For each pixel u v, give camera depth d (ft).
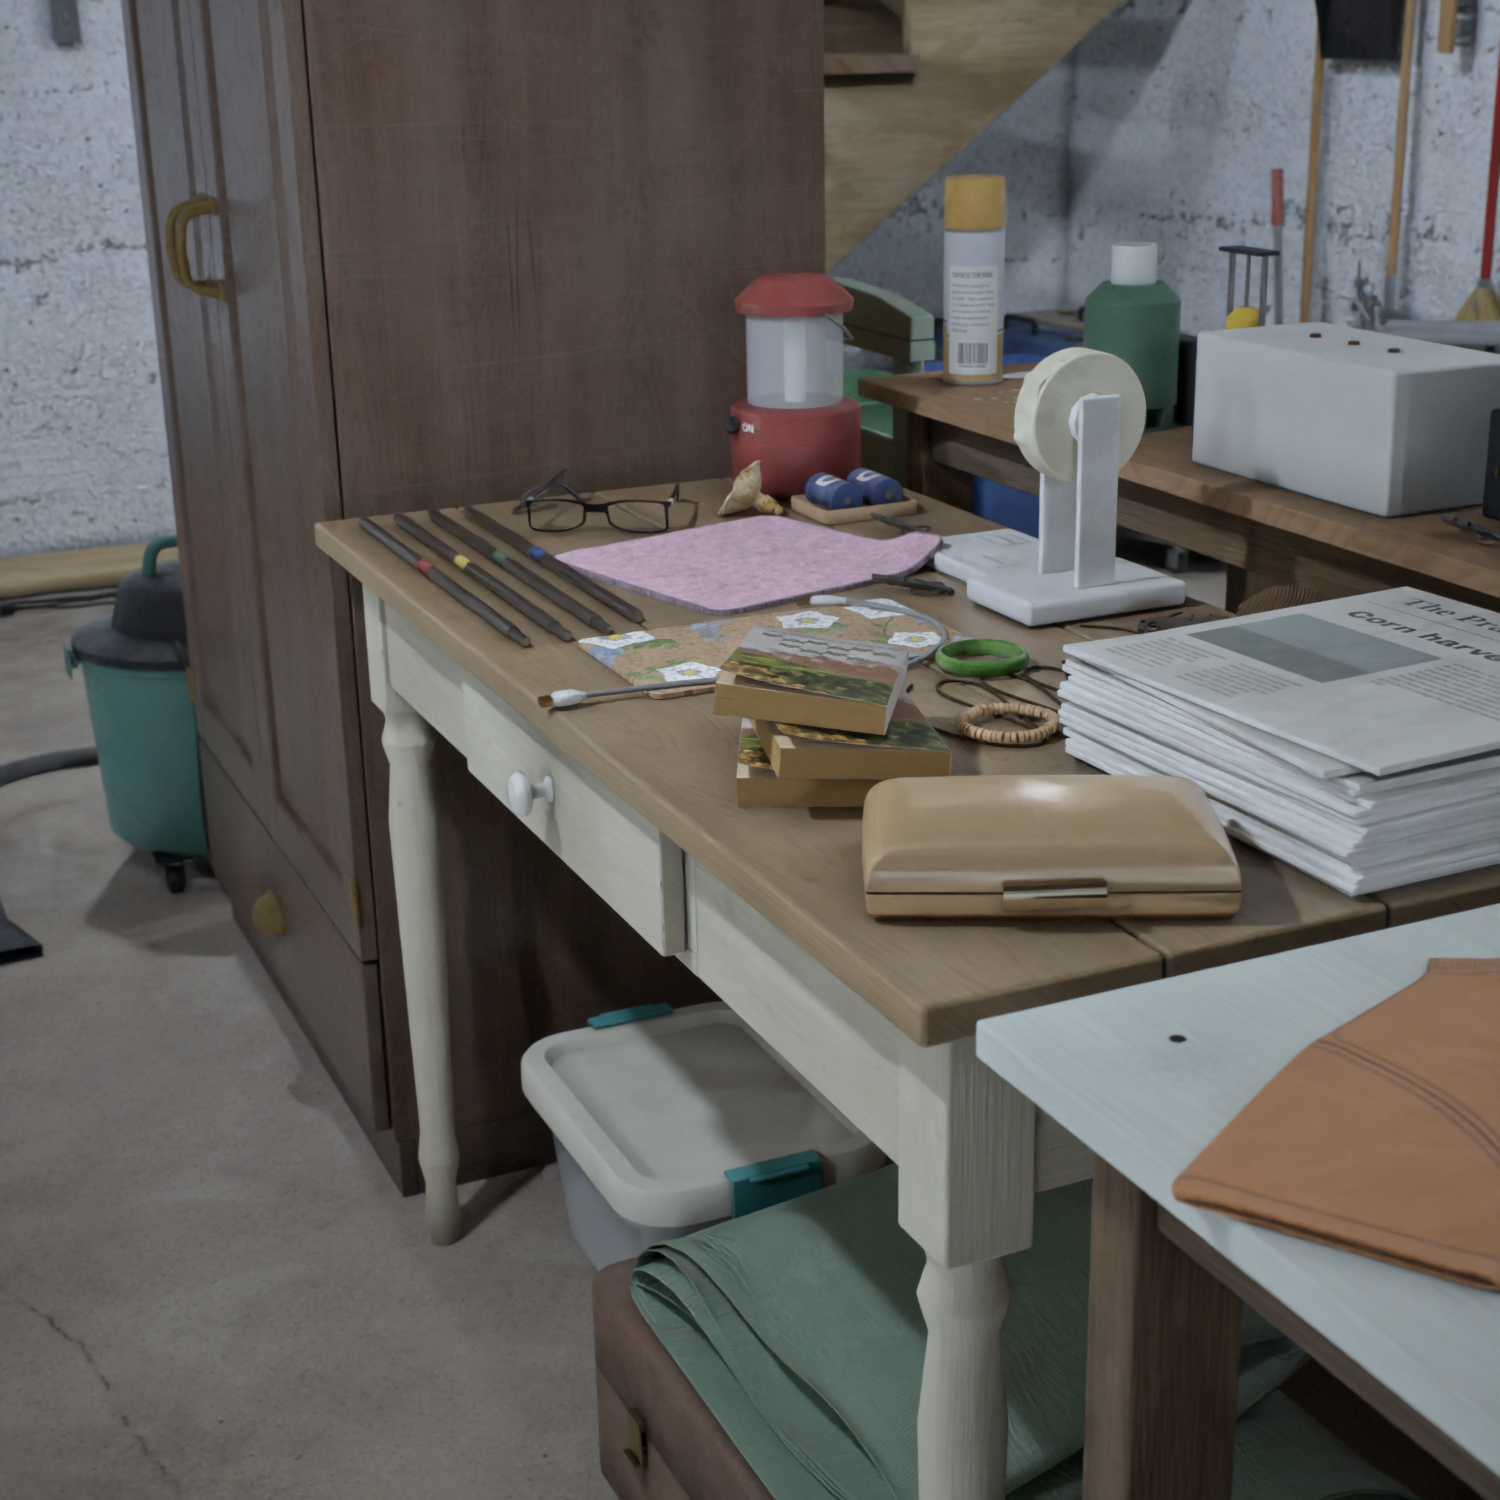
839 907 3.987
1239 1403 5.408
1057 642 5.606
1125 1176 3.303
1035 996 3.673
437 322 7.214
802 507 7.045
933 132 16.601
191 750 10.611
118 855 11.453
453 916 7.846
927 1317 4.039
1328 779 3.982
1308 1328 2.988
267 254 7.461
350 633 7.401
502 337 7.320
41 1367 7.114
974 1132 3.849
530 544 6.583
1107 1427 3.468
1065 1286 5.567
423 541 6.749
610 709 5.139
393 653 6.940
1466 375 5.658
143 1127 8.641
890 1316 5.659
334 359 7.108
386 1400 6.911
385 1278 7.578
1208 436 6.318
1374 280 16.830
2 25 16.350
